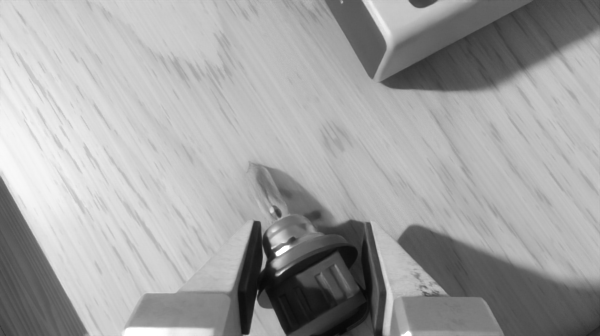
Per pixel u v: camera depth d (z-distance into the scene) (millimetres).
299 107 143
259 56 145
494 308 133
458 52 144
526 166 139
